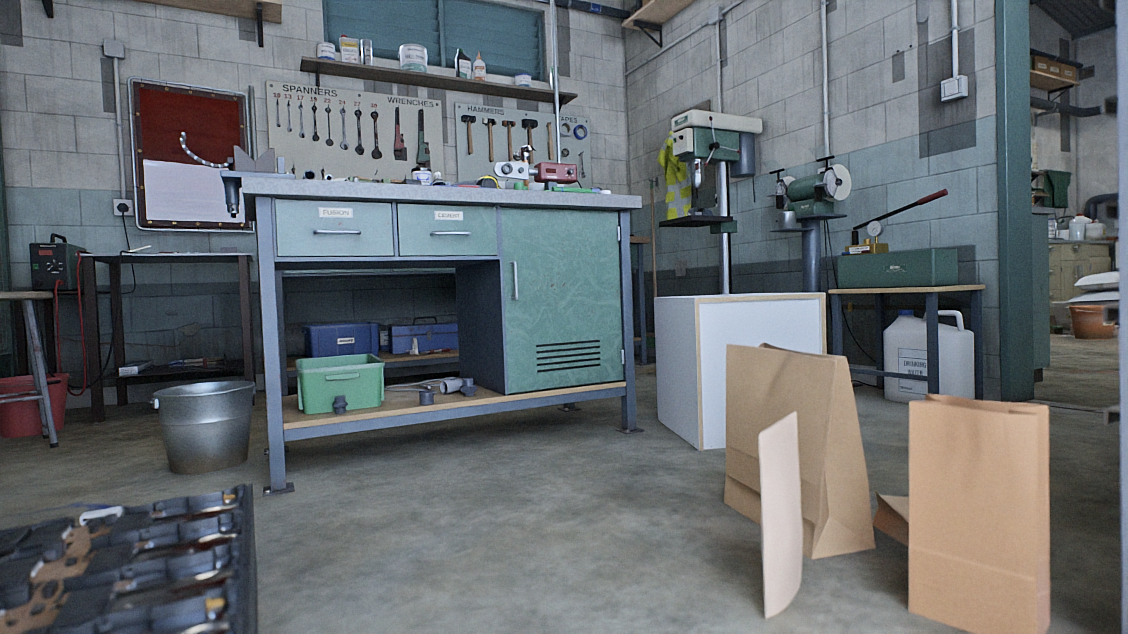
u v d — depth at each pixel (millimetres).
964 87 2456
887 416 2259
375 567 1153
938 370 2297
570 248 2058
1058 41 7124
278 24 3601
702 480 1595
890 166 2791
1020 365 2412
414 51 3796
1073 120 7311
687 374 1961
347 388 1799
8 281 3010
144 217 3185
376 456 1965
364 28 3932
